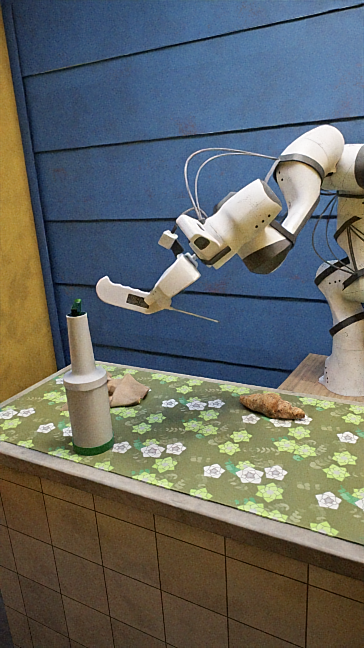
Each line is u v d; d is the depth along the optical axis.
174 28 1.665
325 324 1.773
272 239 0.936
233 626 0.889
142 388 1.228
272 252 0.932
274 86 1.577
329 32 1.456
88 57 1.856
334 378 1.386
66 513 1.029
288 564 0.781
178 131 1.784
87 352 0.935
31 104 2.064
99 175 2.022
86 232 2.160
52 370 2.451
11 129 2.069
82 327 0.919
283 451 0.951
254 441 0.993
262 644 0.868
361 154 1.079
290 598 0.802
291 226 0.983
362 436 0.986
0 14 1.963
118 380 1.283
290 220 0.996
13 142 2.086
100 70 1.859
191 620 0.942
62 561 1.094
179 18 1.646
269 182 1.691
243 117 1.656
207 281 1.943
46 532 1.089
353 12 1.411
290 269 1.762
